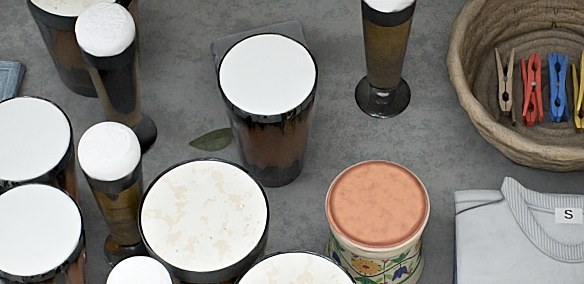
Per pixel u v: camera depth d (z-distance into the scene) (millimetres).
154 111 1432
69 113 1433
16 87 1440
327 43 1469
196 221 1198
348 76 1448
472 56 1431
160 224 1198
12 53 1471
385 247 1238
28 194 1215
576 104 1405
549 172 1388
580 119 1396
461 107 1427
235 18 1487
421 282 1332
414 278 1325
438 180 1386
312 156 1402
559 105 1417
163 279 1133
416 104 1430
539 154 1318
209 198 1209
